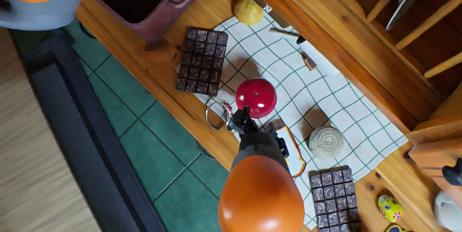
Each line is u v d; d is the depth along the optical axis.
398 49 0.564
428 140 0.533
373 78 0.574
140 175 1.899
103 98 1.948
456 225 0.865
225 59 1.033
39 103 1.091
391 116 0.576
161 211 1.876
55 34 1.839
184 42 1.041
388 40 0.568
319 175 0.978
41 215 1.045
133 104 1.941
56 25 0.581
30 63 1.825
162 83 1.030
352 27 0.584
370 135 1.001
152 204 1.769
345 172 0.979
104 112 1.829
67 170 1.058
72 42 1.977
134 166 1.904
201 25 1.046
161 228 1.735
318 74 1.022
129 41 1.045
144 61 1.038
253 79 0.932
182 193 1.884
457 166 0.440
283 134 0.981
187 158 1.904
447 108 0.522
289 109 1.013
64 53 1.826
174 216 1.872
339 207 0.971
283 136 0.980
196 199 1.879
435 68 0.524
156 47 1.042
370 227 0.973
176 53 1.038
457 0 0.387
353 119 1.007
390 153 0.995
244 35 1.039
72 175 1.058
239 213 0.576
